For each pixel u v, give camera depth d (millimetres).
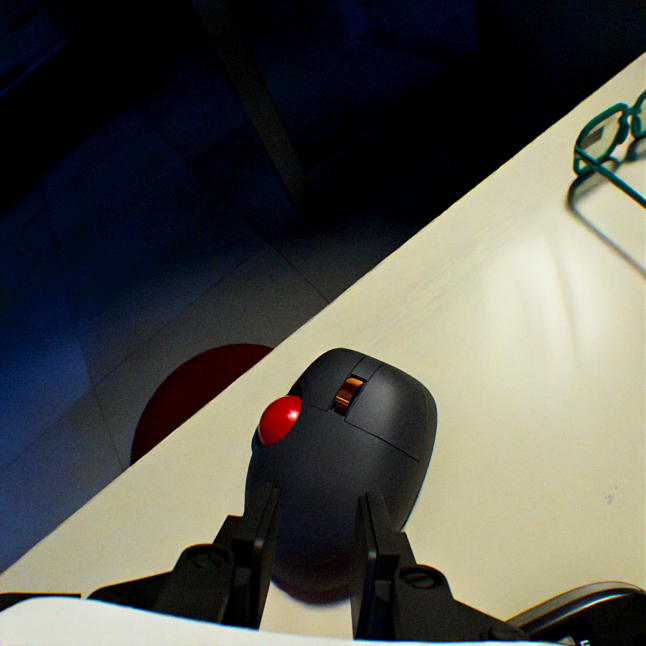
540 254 252
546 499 186
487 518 191
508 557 179
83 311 1585
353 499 172
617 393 197
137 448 593
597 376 205
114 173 2089
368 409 189
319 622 189
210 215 1606
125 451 1195
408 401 193
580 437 194
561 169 278
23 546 1136
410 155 1431
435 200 1294
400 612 70
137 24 3974
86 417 1310
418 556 193
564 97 1271
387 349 254
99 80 2326
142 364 1341
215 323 1324
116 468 1175
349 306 277
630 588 134
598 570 161
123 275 1606
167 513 244
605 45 998
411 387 199
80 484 1187
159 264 1561
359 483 174
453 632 64
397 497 178
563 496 184
